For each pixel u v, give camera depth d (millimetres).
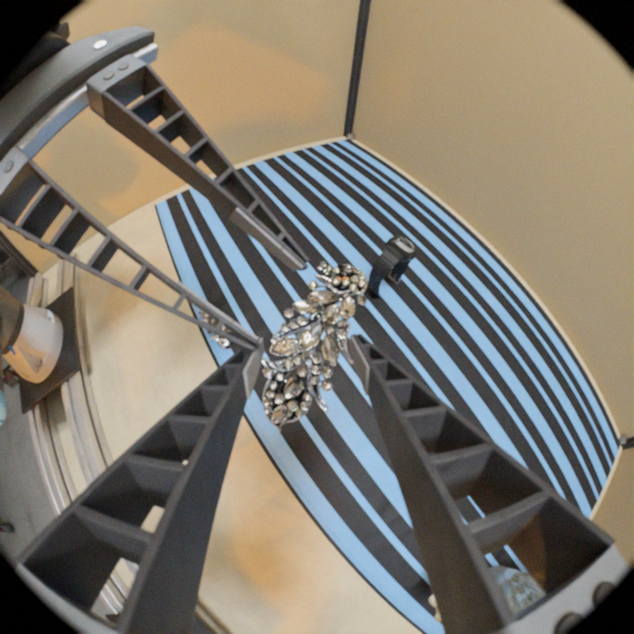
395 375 78
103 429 273
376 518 256
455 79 318
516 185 363
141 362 327
